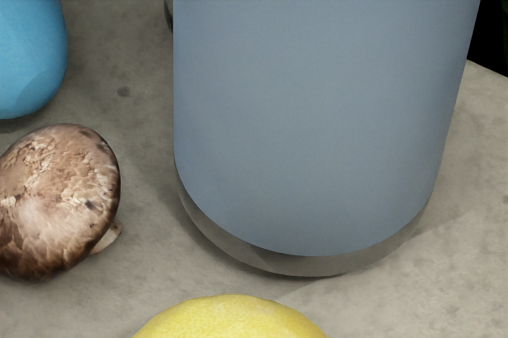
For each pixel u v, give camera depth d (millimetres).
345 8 303
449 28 324
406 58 322
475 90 453
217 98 346
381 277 407
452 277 408
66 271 383
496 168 433
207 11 325
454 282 407
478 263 411
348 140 343
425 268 410
